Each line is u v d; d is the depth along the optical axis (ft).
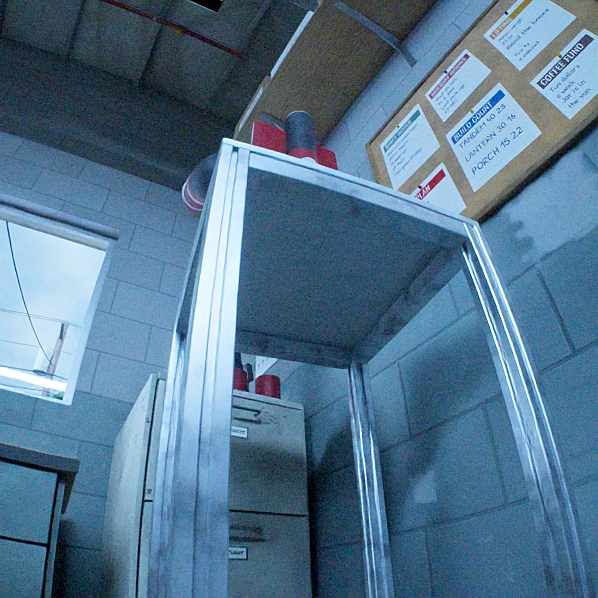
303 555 3.283
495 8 3.122
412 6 4.229
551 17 2.499
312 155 3.154
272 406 3.910
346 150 5.209
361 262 2.426
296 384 4.695
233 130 10.234
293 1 6.999
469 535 2.283
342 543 3.260
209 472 0.971
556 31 2.445
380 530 2.509
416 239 2.277
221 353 1.160
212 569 0.844
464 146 3.170
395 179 3.960
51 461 2.366
